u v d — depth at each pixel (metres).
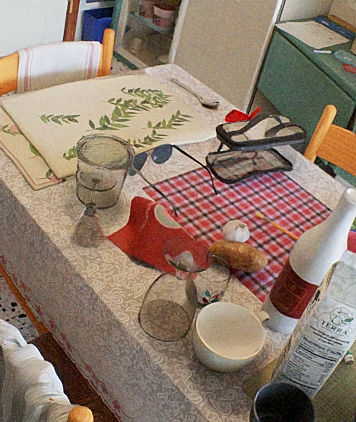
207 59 2.790
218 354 0.770
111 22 3.266
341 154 1.441
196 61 2.854
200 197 1.169
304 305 0.860
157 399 0.855
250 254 0.978
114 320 0.894
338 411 0.801
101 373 0.984
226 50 2.676
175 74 1.598
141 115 1.372
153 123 1.353
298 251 0.830
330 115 1.429
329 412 0.798
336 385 0.840
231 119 1.419
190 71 2.907
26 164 1.147
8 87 1.453
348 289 0.695
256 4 2.459
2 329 0.758
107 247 1.010
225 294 0.966
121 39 3.293
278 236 1.112
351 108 1.990
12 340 0.753
